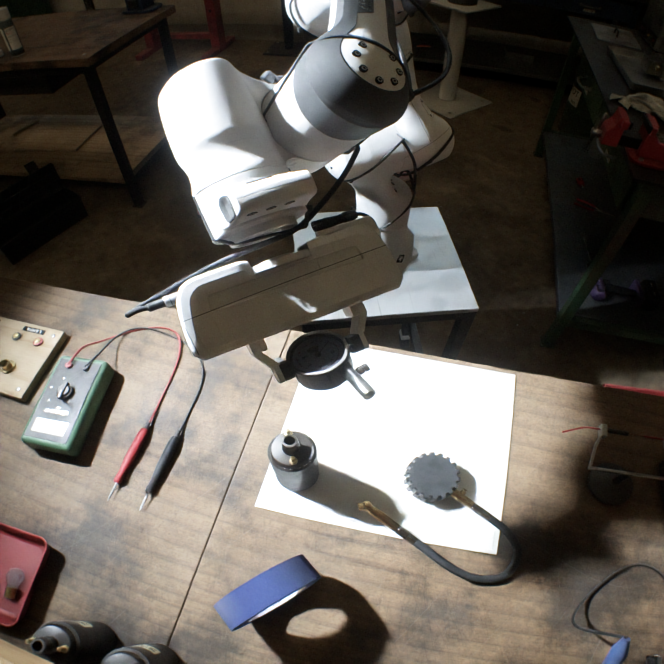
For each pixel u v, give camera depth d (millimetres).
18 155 2480
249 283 413
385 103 370
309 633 532
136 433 703
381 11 409
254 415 722
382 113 376
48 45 1808
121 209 2404
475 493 638
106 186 2538
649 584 543
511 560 576
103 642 484
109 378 747
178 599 556
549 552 583
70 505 631
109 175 2290
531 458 669
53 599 547
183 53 3746
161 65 3598
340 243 434
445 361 776
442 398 732
